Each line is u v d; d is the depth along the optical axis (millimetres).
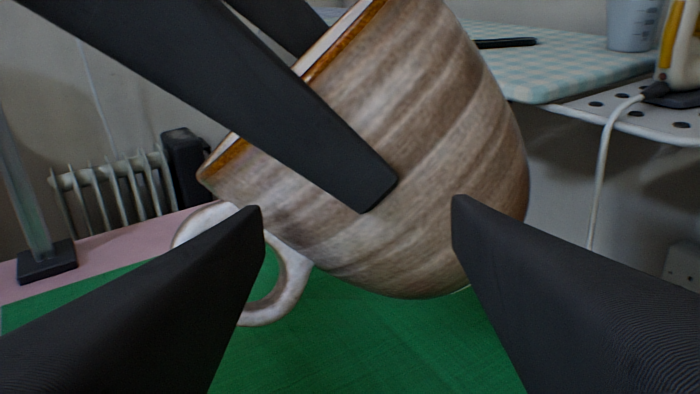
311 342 436
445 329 440
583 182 978
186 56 93
